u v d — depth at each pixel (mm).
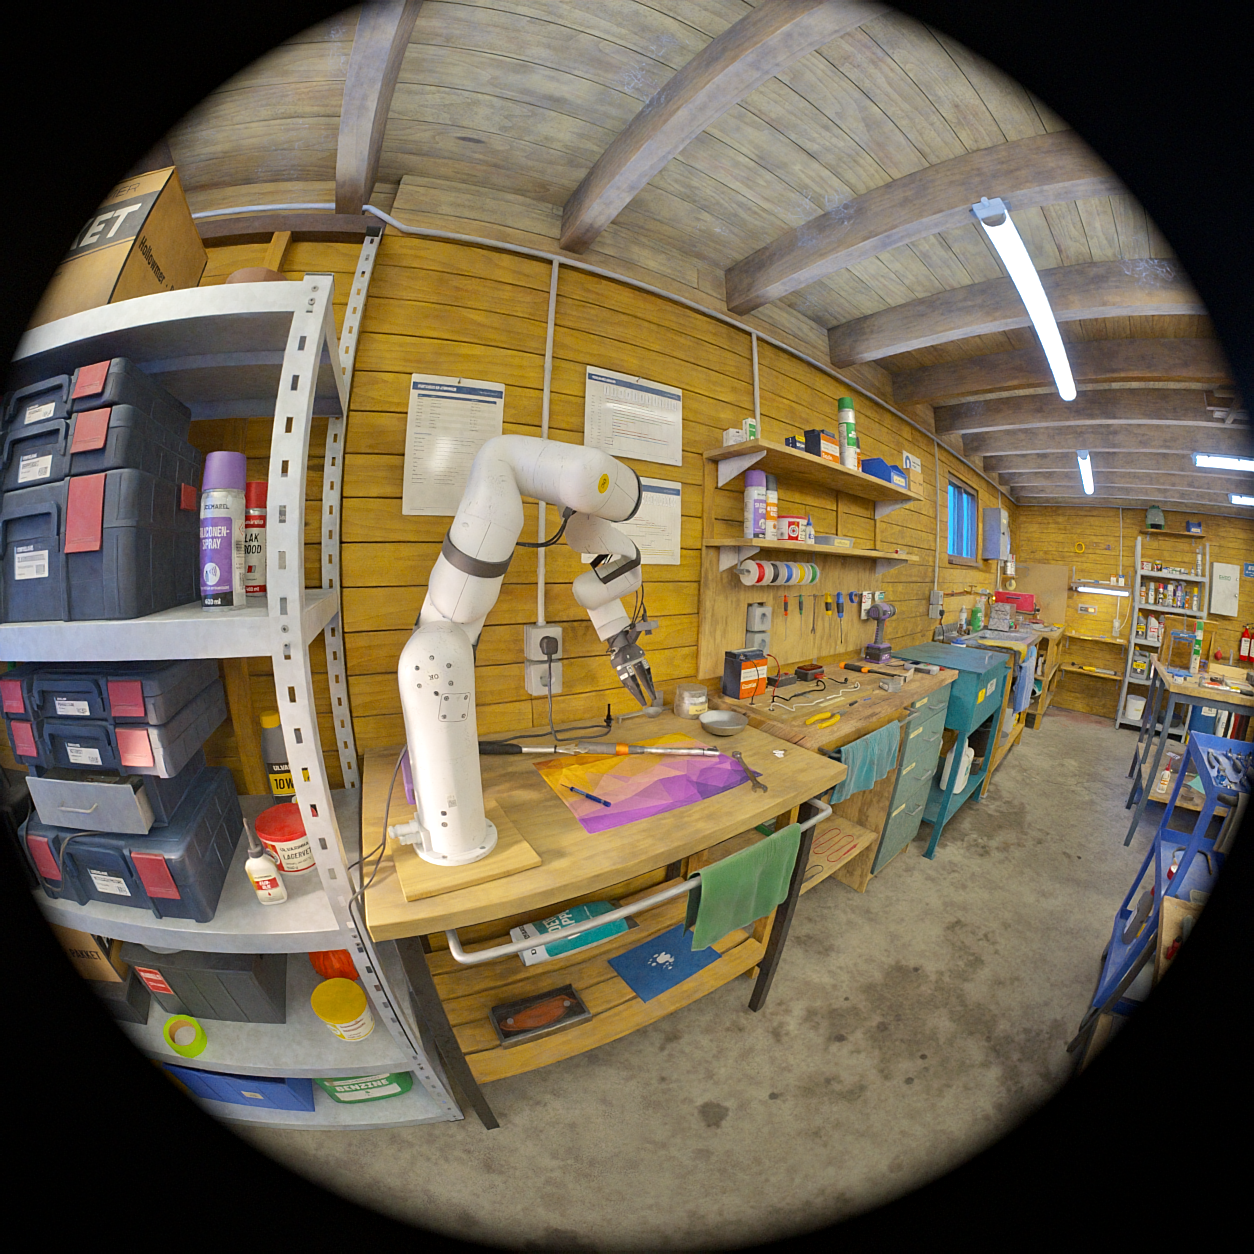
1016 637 2363
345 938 436
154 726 347
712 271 1205
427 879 466
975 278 917
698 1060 772
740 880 608
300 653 408
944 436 2235
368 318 755
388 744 885
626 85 498
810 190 775
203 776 528
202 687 494
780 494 1432
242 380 552
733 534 1333
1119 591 2519
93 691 290
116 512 281
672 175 797
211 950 324
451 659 490
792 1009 914
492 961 911
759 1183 346
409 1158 362
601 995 822
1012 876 1230
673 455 1183
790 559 1449
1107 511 2587
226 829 504
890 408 1786
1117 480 2016
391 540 856
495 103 524
